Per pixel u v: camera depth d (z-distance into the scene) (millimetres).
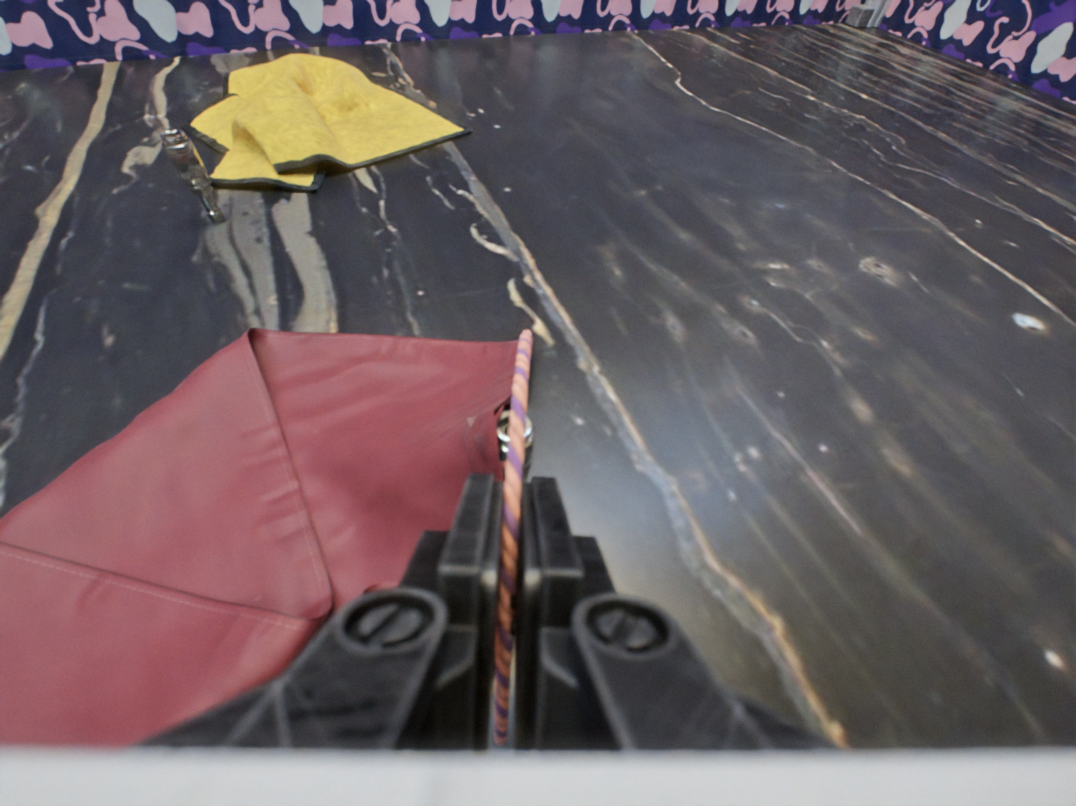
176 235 301
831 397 246
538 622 57
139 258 285
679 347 263
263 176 337
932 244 350
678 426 229
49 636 151
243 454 200
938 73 639
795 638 171
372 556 176
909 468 221
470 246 311
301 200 335
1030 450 232
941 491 214
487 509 72
